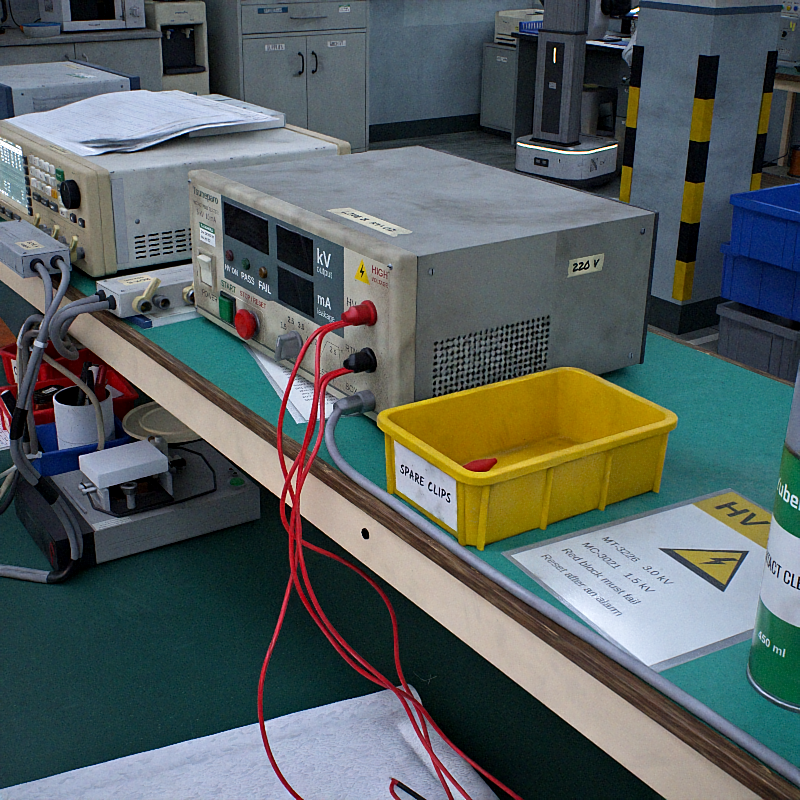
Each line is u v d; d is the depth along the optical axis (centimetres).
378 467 95.6
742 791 64.0
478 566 80.6
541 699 77.6
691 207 433.1
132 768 107.0
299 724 113.1
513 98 775.5
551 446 99.4
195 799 104.9
